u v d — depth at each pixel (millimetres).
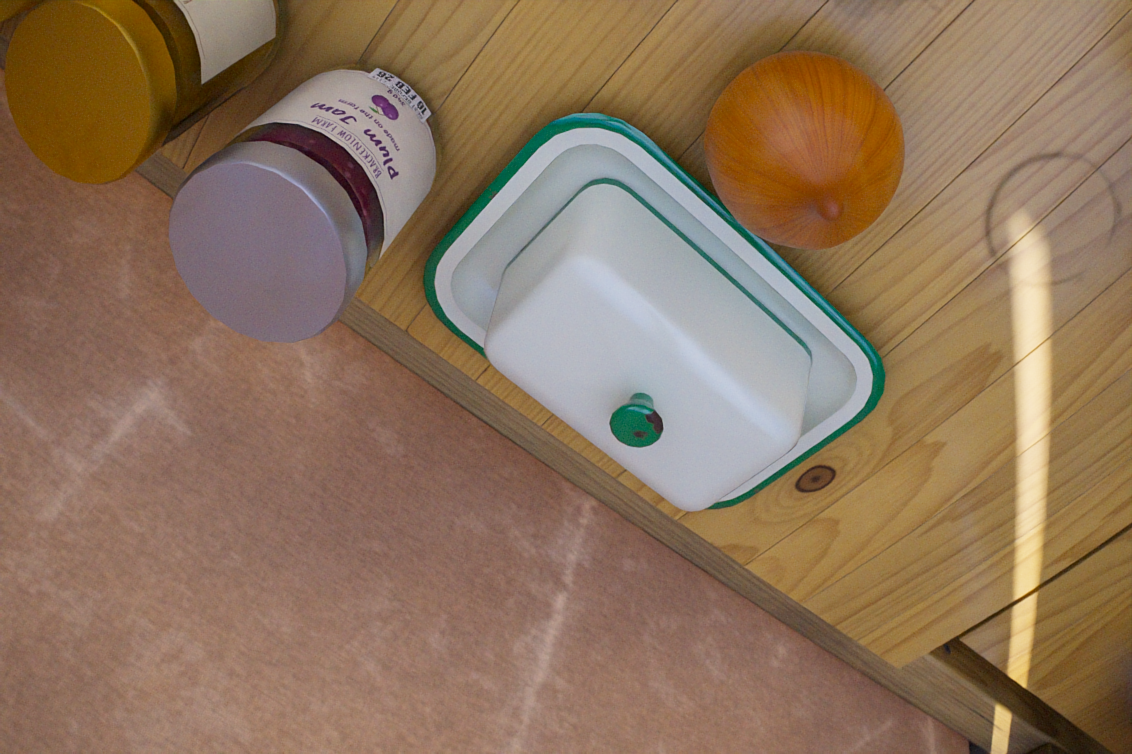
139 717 303
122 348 402
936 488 435
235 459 407
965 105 324
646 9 330
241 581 370
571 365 357
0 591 295
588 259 333
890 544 462
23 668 284
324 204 286
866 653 569
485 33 348
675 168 350
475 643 427
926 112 330
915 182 348
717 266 383
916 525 451
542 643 452
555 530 509
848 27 318
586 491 530
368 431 470
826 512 457
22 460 334
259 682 346
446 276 401
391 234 336
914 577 473
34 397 355
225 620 354
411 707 383
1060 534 436
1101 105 308
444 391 506
